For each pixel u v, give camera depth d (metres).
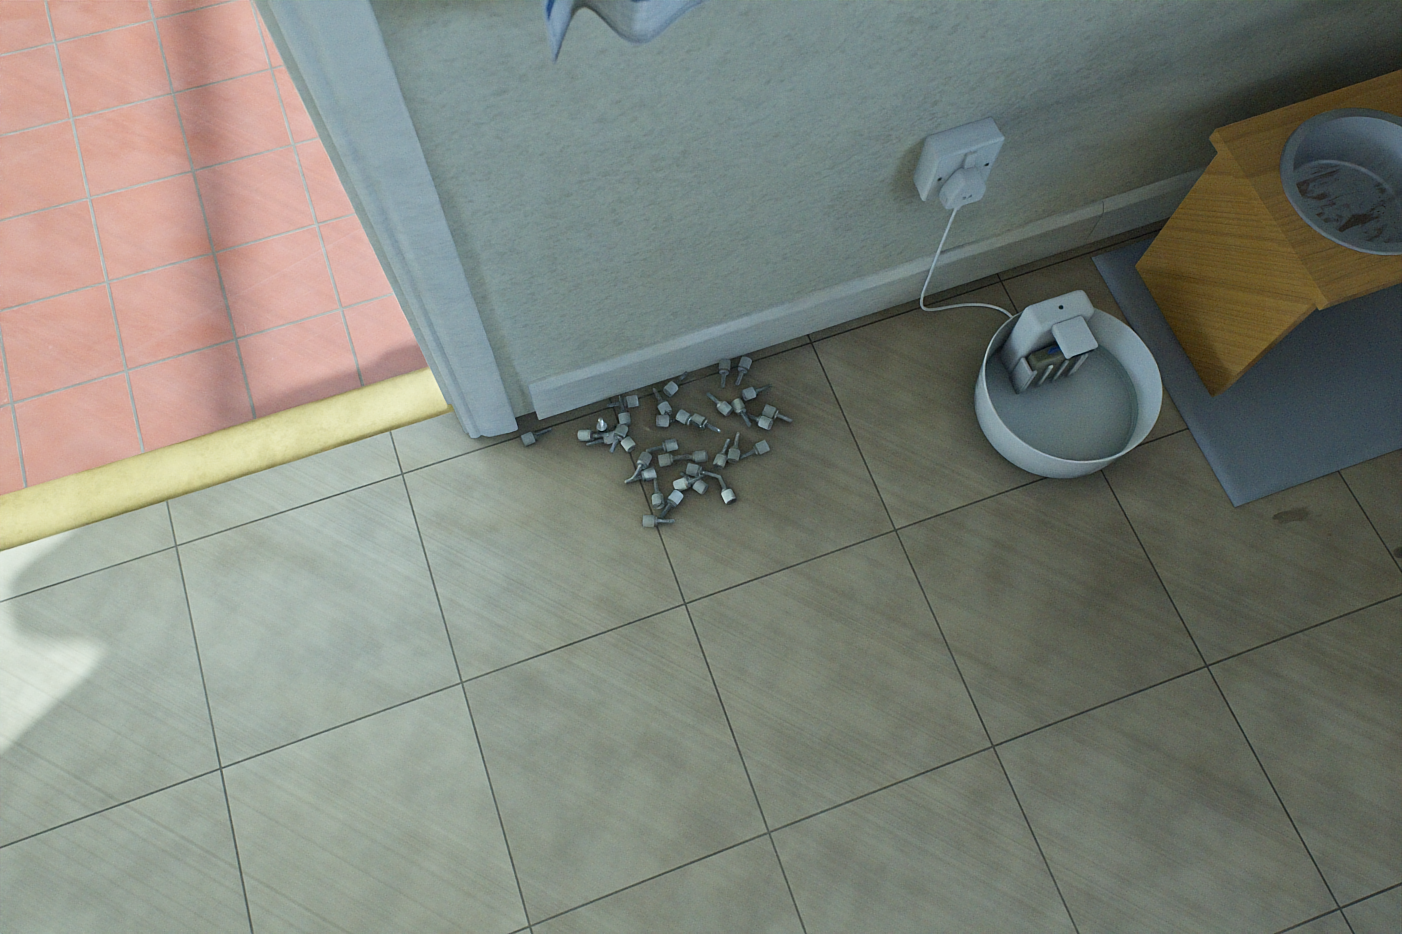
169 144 1.714
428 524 1.499
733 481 1.528
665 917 1.325
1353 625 1.470
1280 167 1.362
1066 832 1.368
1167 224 1.553
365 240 1.659
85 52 1.773
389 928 1.317
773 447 1.548
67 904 1.322
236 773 1.378
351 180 1.005
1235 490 1.533
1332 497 1.534
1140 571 1.491
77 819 1.356
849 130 1.211
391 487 1.517
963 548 1.499
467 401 1.443
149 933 1.312
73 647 1.431
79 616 1.446
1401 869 1.361
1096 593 1.479
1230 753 1.407
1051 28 1.176
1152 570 1.492
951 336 1.616
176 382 1.569
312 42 0.840
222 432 1.539
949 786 1.385
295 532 1.491
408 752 1.390
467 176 1.056
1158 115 1.429
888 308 1.632
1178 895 1.345
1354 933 1.334
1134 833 1.370
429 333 1.259
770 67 1.069
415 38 0.885
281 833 1.353
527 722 1.405
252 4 1.815
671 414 1.564
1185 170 1.604
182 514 1.498
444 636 1.443
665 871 1.344
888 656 1.443
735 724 1.408
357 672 1.425
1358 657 1.454
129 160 1.702
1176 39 1.283
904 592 1.475
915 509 1.518
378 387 1.567
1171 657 1.450
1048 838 1.365
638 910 1.328
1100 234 1.663
